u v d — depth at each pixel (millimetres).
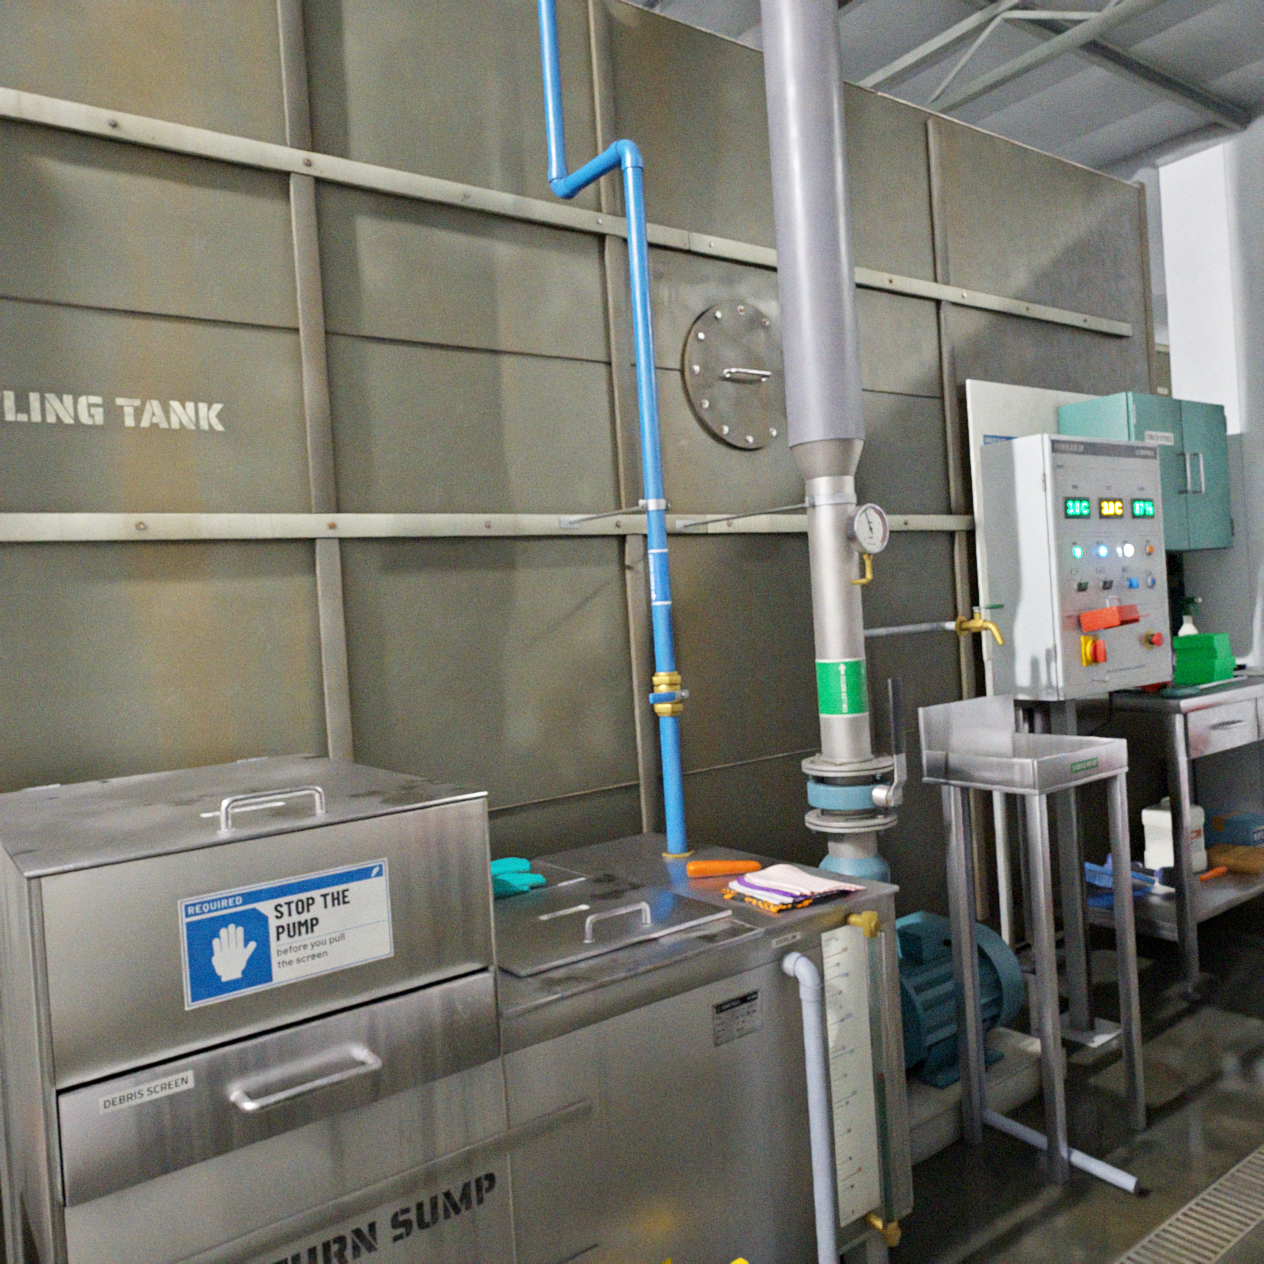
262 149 2175
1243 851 3707
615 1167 1573
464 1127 1429
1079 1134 2391
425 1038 1382
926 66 8196
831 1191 1740
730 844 2904
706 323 2889
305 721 2212
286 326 2210
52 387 1951
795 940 1808
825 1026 1846
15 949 1295
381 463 2331
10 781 1891
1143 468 2902
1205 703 3133
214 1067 1224
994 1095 2483
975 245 3658
